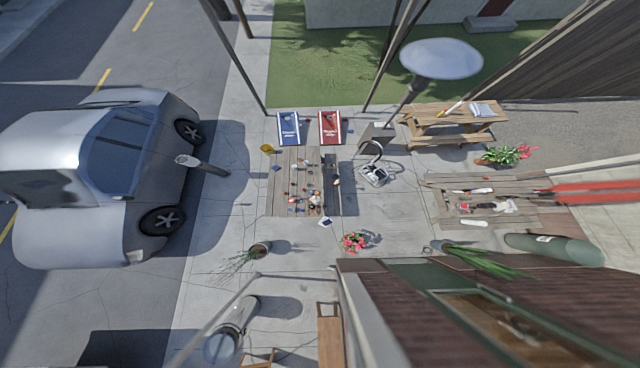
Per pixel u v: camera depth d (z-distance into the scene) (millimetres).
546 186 2063
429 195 2793
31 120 1815
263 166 3073
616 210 1804
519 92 3279
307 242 2553
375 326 1052
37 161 1616
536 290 1429
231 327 1679
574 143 3114
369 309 1227
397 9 2743
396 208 2722
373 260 2316
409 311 1196
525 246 2232
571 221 2122
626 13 1938
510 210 1954
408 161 3046
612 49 2398
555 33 2146
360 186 2881
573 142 3123
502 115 2495
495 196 2026
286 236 2593
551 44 2095
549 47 2135
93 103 2295
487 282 1598
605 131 3200
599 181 1331
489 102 2598
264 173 3018
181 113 2731
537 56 2262
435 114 2531
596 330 972
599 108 3415
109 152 1841
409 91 1583
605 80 3018
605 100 3492
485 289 1469
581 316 1093
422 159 3055
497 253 2437
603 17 1974
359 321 68
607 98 3512
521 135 3208
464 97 3458
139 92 2457
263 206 2784
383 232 2584
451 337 952
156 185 2236
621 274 1685
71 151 1635
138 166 2053
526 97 3445
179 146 2648
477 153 3078
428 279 1698
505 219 2218
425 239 2532
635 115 3328
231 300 1710
